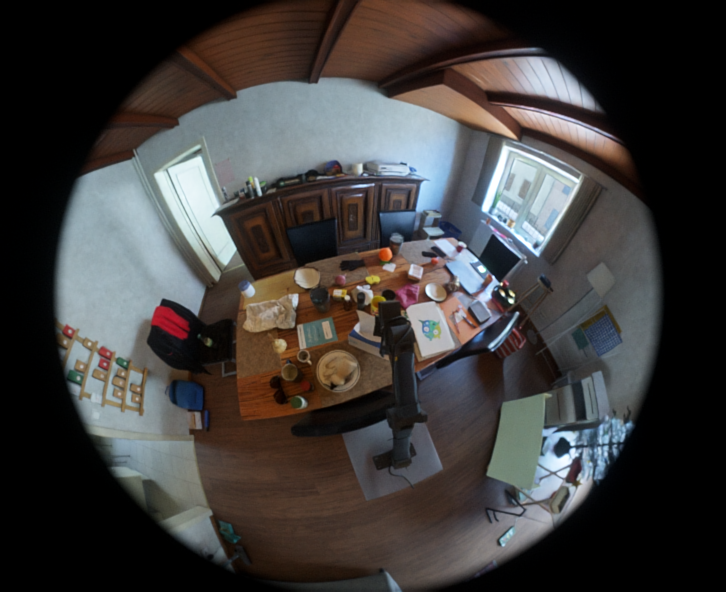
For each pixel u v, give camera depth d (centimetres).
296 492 61.0
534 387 102.7
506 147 107.6
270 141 107.3
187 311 96.5
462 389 122.3
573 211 58.4
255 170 125.9
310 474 75.5
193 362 81.8
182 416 70.6
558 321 110.5
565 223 74.2
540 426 42.3
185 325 85.5
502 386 115.5
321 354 76.6
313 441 96.8
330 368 71.7
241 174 121.0
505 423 79.3
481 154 150.2
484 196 181.8
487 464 64.8
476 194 194.9
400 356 35.3
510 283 192.8
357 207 173.7
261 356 73.4
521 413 68.4
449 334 81.1
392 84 72.8
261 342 78.5
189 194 119.4
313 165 150.1
